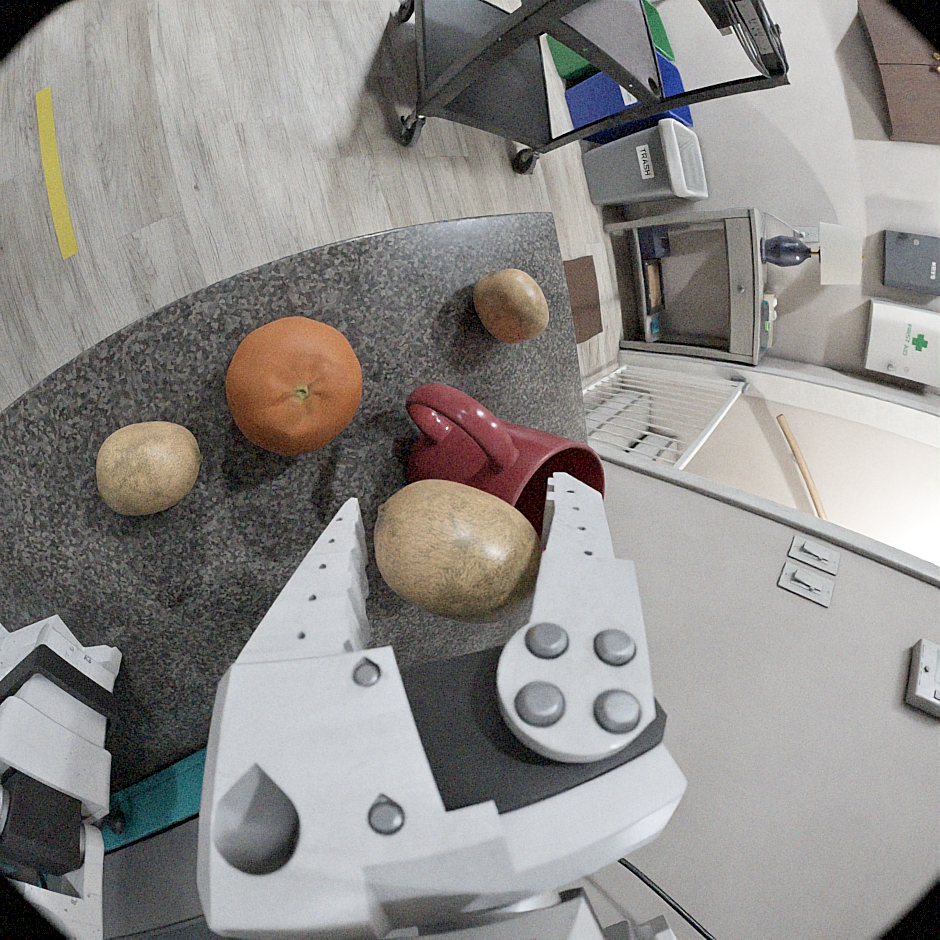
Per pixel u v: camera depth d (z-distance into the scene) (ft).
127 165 1.407
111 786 0.387
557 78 3.455
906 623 0.957
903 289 2.186
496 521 0.282
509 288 0.593
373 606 0.781
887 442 2.767
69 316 1.575
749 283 3.630
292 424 0.420
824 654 1.142
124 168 1.402
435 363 0.701
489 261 0.698
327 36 1.782
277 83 1.825
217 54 1.327
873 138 1.413
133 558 0.428
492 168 3.516
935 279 1.640
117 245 1.660
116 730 0.412
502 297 0.604
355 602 0.229
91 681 0.278
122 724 0.423
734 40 1.834
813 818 0.570
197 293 0.402
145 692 0.462
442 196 3.312
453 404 0.488
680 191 3.450
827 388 3.290
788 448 4.211
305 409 0.427
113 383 0.355
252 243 2.414
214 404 0.471
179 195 1.835
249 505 0.551
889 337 2.495
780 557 1.757
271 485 0.568
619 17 1.375
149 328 0.370
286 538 0.610
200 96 1.486
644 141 3.341
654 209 4.770
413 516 0.267
